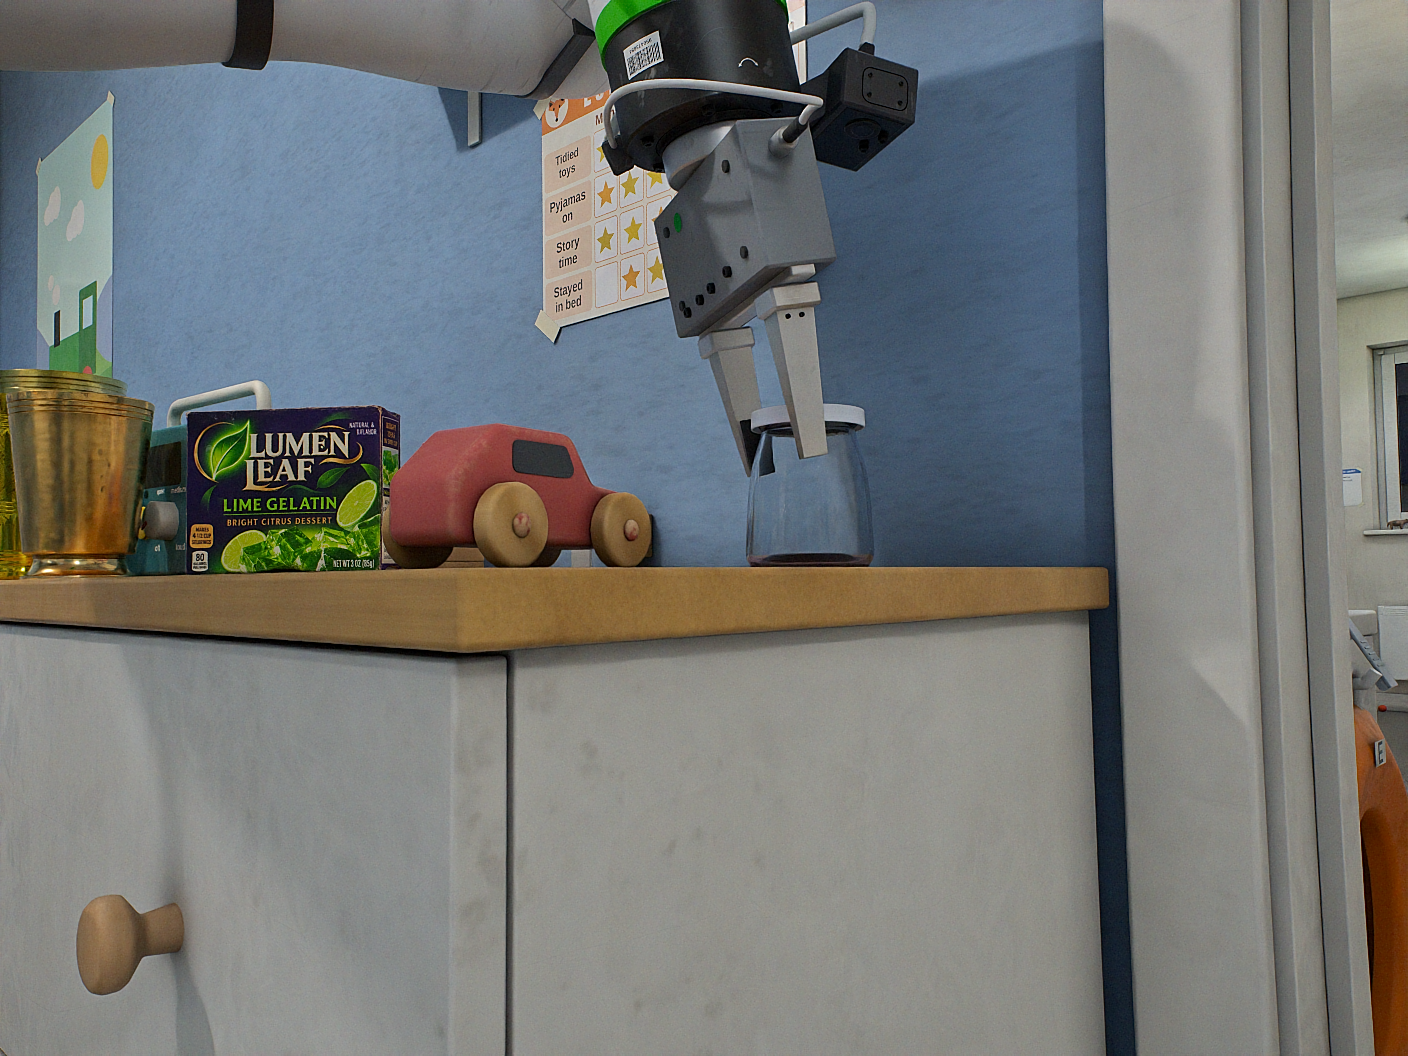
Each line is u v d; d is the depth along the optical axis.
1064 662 0.534
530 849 0.292
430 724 0.285
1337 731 0.531
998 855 0.478
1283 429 0.530
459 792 0.278
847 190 0.697
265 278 1.328
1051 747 0.520
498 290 0.974
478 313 0.996
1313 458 0.541
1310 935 0.521
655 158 0.580
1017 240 0.610
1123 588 0.546
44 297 1.989
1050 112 0.599
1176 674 0.527
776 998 0.364
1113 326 0.554
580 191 0.891
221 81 1.436
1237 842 0.506
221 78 1.436
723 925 0.347
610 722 0.315
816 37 0.719
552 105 0.921
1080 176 0.585
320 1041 0.322
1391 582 5.902
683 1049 0.331
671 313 0.811
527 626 0.280
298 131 1.272
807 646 0.385
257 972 0.354
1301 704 0.531
